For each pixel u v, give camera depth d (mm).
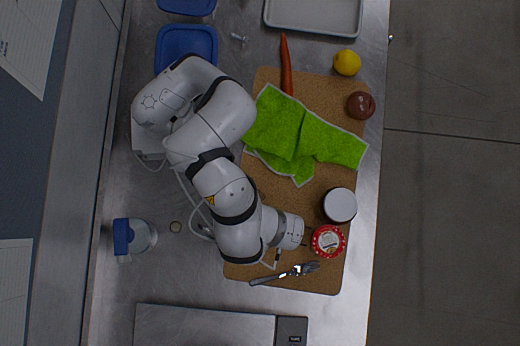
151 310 1237
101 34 1170
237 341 1228
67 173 1049
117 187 1339
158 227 1326
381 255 2206
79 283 1183
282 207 1329
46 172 879
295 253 1314
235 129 937
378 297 2183
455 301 2180
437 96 2294
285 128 1326
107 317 1297
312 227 1322
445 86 2300
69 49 989
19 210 786
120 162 1347
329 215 1215
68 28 907
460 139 2269
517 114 2284
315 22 1391
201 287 1307
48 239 977
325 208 1217
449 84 2301
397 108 2286
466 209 2230
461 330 2164
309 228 1198
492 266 2198
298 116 1330
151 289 1306
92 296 1225
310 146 1303
